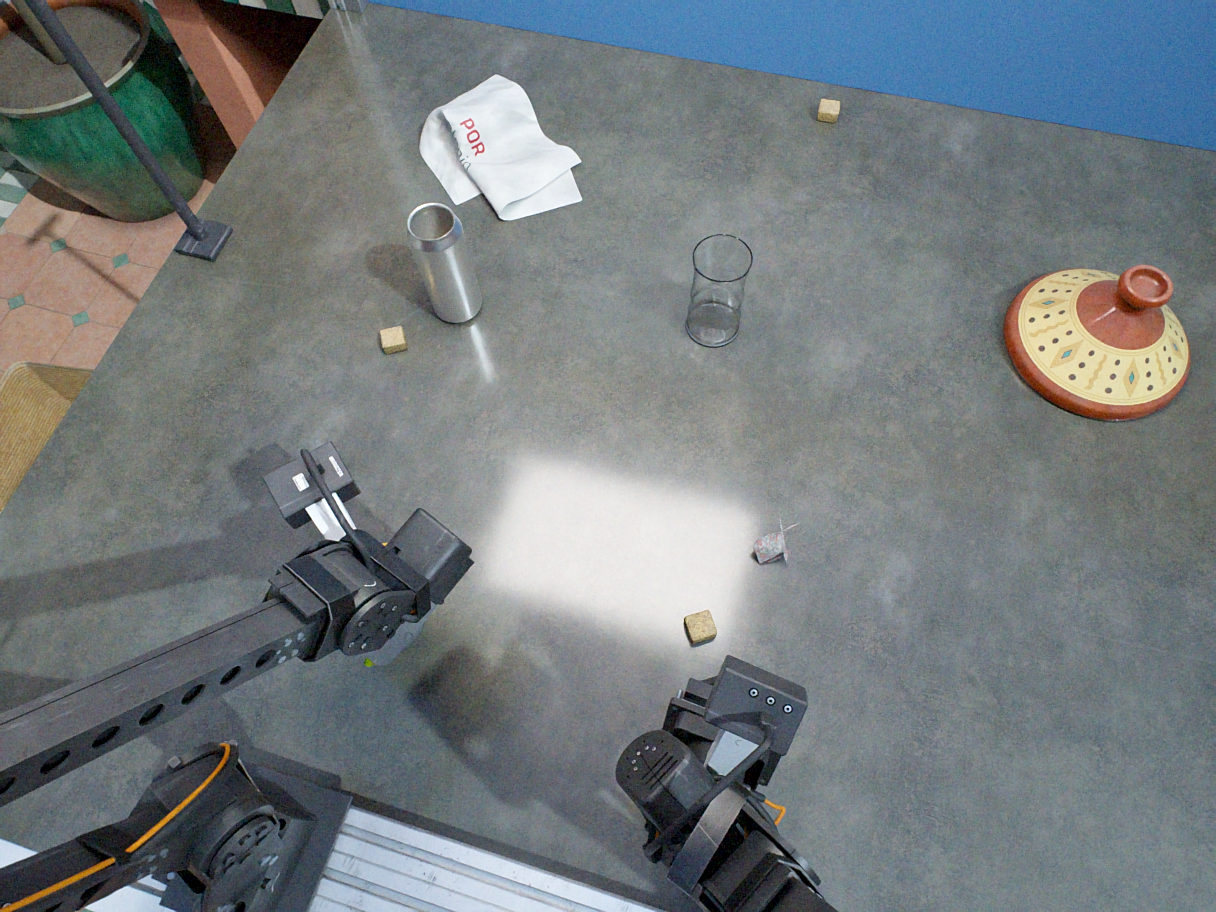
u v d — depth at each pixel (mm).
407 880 780
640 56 1322
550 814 839
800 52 1249
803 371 1057
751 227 1163
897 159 1210
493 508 987
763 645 907
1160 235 1135
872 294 1106
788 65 1274
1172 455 991
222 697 900
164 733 885
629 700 885
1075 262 1119
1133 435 1004
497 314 1111
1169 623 904
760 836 600
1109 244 1131
